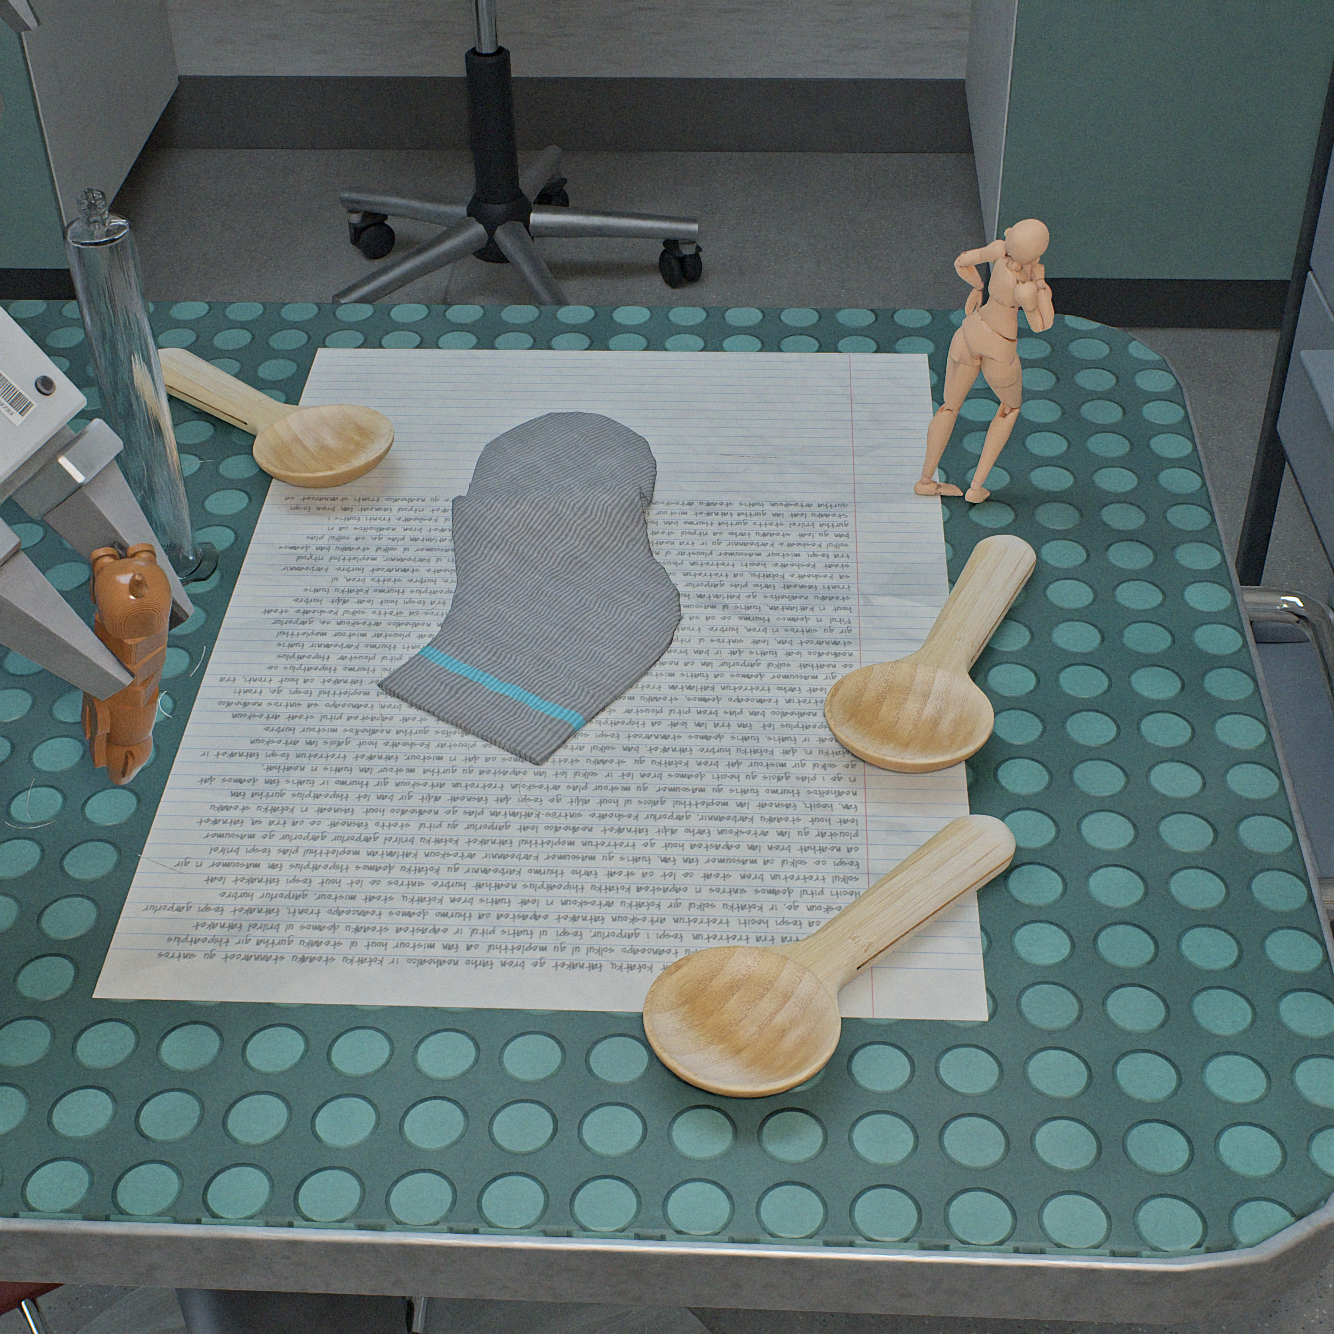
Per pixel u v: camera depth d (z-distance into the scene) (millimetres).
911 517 891
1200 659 813
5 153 2432
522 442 934
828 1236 611
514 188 2542
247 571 870
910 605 843
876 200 2851
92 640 609
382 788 764
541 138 2979
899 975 688
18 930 713
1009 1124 641
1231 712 789
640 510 866
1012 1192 621
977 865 711
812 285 2671
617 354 1001
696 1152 635
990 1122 641
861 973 679
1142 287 2536
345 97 2955
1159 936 700
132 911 718
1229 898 713
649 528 889
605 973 692
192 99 2970
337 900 720
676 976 667
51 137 2448
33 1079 662
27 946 707
